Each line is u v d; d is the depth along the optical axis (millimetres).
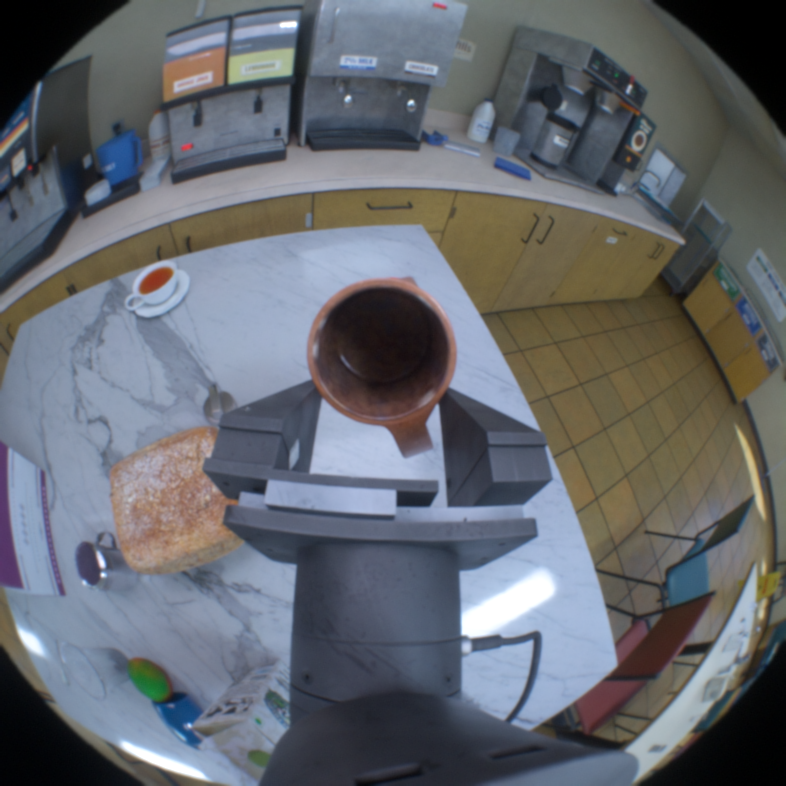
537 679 312
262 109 701
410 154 949
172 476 307
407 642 72
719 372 2320
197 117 599
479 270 1363
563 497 481
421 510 99
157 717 163
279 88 652
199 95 498
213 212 718
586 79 673
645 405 1772
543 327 1916
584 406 1657
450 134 1229
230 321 549
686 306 2582
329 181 764
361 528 89
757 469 1776
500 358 606
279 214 821
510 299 1654
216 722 111
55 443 353
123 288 552
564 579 407
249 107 674
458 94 1127
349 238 721
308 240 697
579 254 1467
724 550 1247
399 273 680
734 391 2076
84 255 552
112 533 323
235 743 91
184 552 265
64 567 252
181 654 262
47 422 363
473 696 297
